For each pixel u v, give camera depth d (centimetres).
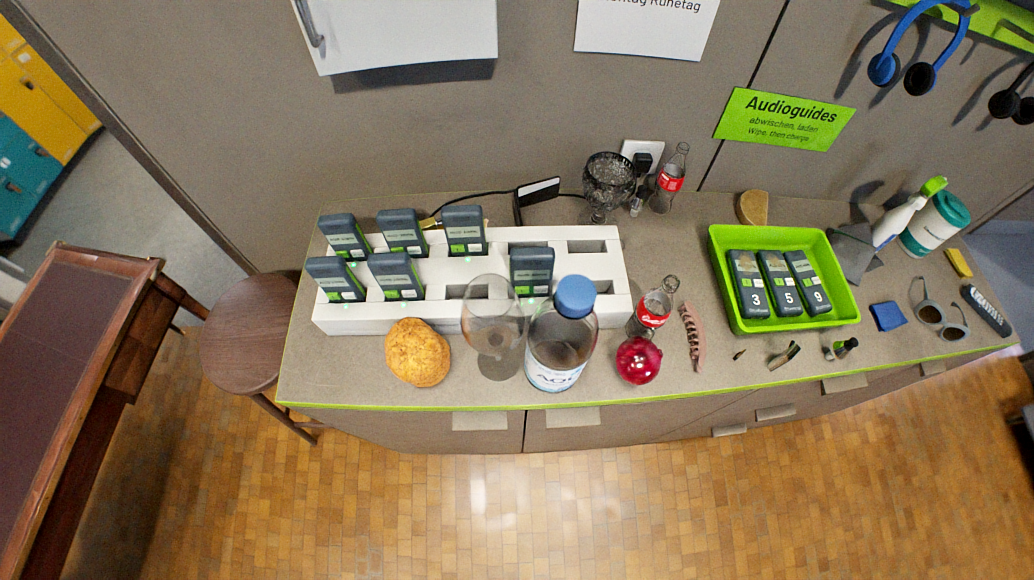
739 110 61.1
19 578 48.3
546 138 69.2
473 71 56.0
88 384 70.9
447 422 71.4
